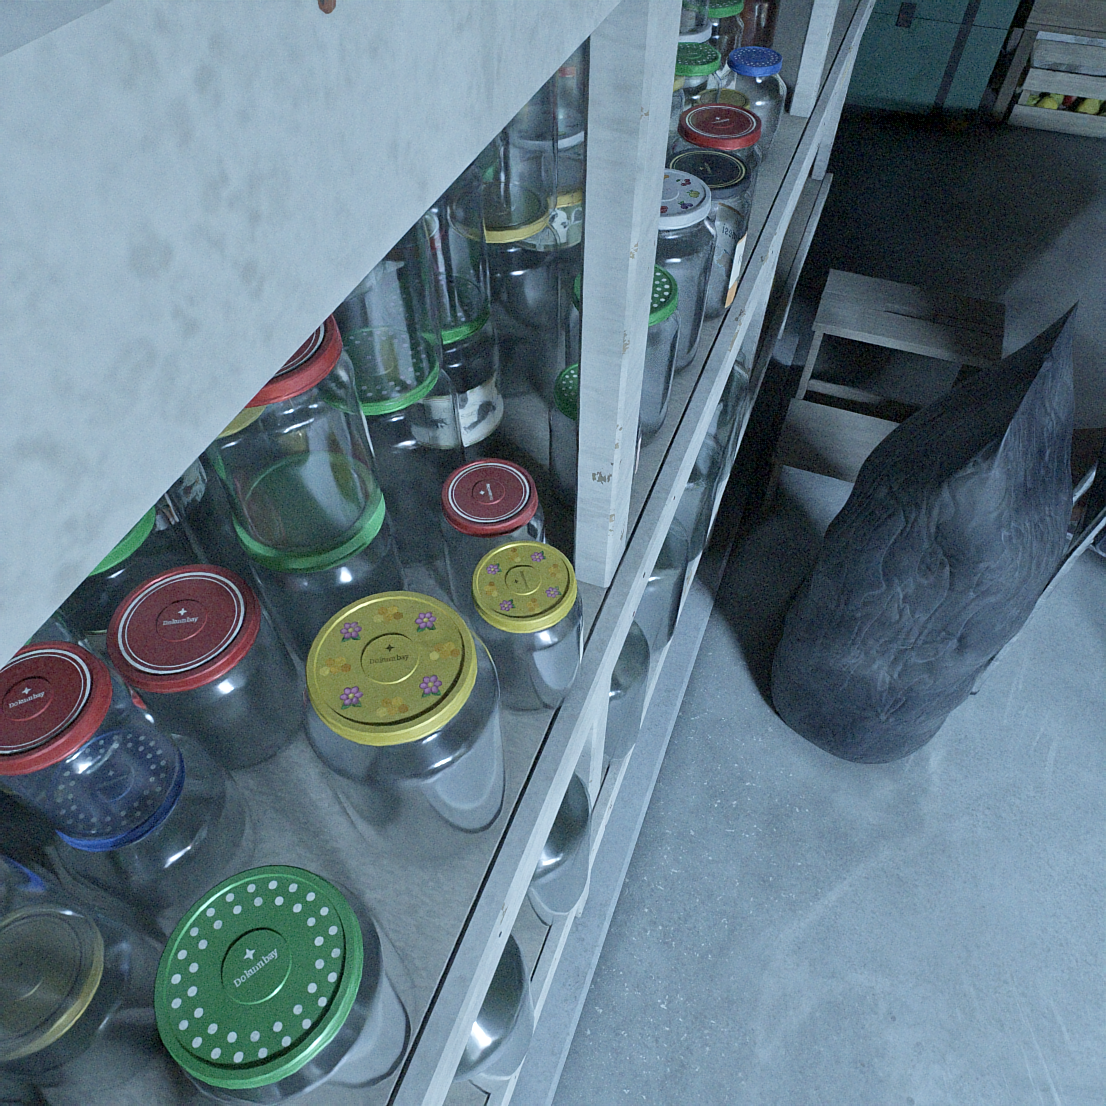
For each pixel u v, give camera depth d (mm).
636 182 373
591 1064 1301
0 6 73
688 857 1503
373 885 489
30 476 87
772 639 1797
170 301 99
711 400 764
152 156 90
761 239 929
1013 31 3376
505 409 752
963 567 1085
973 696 1709
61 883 490
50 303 84
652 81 340
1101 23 2947
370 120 127
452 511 527
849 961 1394
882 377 2349
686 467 725
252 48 100
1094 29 2966
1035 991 1365
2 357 80
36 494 89
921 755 1627
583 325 444
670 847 1514
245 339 114
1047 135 3279
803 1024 1335
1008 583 1089
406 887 488
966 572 1089
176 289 99
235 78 98
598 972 1383
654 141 372
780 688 1610
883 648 1277
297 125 111
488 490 539
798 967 1388
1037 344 1064
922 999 1358
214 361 109
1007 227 2849
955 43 3065
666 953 1402
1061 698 1706
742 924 1431
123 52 83
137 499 103
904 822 1543
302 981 332
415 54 133
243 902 351
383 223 139
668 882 1475
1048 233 2826
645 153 363
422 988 454
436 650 400
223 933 343
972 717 1679
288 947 339
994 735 1654
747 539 1974
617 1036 1325
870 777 1599
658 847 1514
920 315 1821
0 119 74
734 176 742
